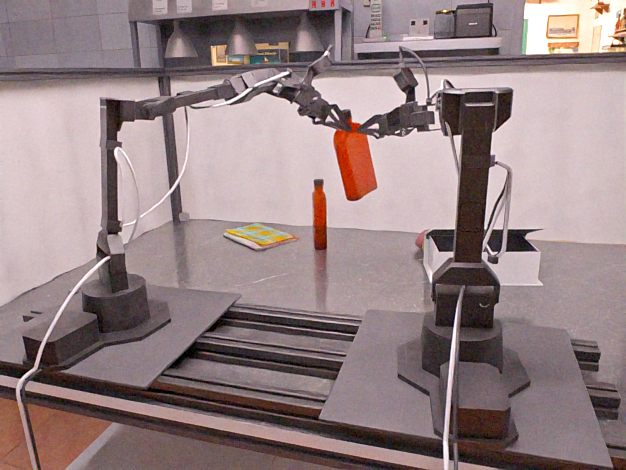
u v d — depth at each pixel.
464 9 2.012
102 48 2.757
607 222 1.559
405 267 1.435
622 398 0.835
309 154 1.790
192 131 1.899
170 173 1.934
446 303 0.814
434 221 1.711
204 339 0.989
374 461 0.767
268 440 0.818
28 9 2.820
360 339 0.959
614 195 1.534
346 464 0.784
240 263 1.505
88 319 0.950
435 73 1.588
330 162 1.769
